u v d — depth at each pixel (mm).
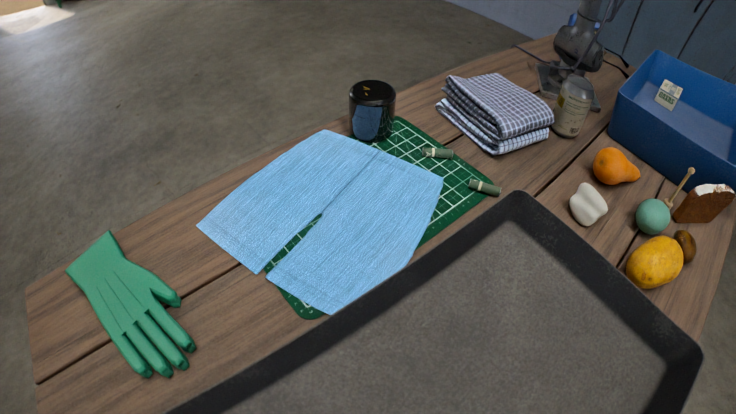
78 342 384
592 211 506
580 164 626
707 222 529
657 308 363
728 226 525
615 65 887
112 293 408
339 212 537
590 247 431
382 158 614
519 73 844
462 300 448
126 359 355
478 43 2774
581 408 343
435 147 640
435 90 769
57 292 430
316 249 493
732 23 1390
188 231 516
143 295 411
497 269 477
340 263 480
